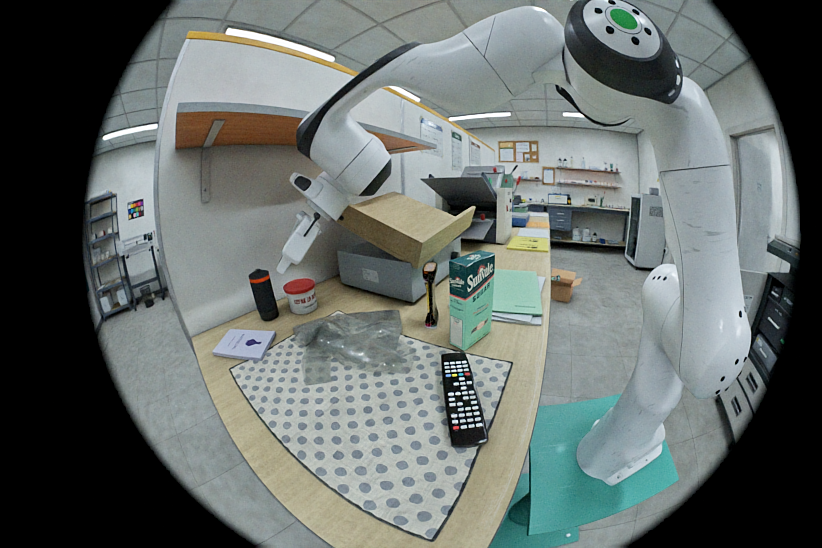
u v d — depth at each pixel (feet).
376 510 0.336
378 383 1.045
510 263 3.013
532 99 9.779
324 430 0.677
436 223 2.542
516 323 1.615
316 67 1.883
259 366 0.965
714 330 0.276
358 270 2.147
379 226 1.897
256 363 0.981
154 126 2.877
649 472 0.362
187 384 2.050
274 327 1.423
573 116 11.298
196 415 1.488
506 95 0.748
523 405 0.865
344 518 0.266
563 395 3.463
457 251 2.776
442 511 0.357
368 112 2.836
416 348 1.373
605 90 0.457
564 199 13.610
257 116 0.952
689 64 2.260
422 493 0.439
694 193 0.387
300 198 2.106
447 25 4.454
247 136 1.228
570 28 0.357
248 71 1.175
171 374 1.904
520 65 0.614
